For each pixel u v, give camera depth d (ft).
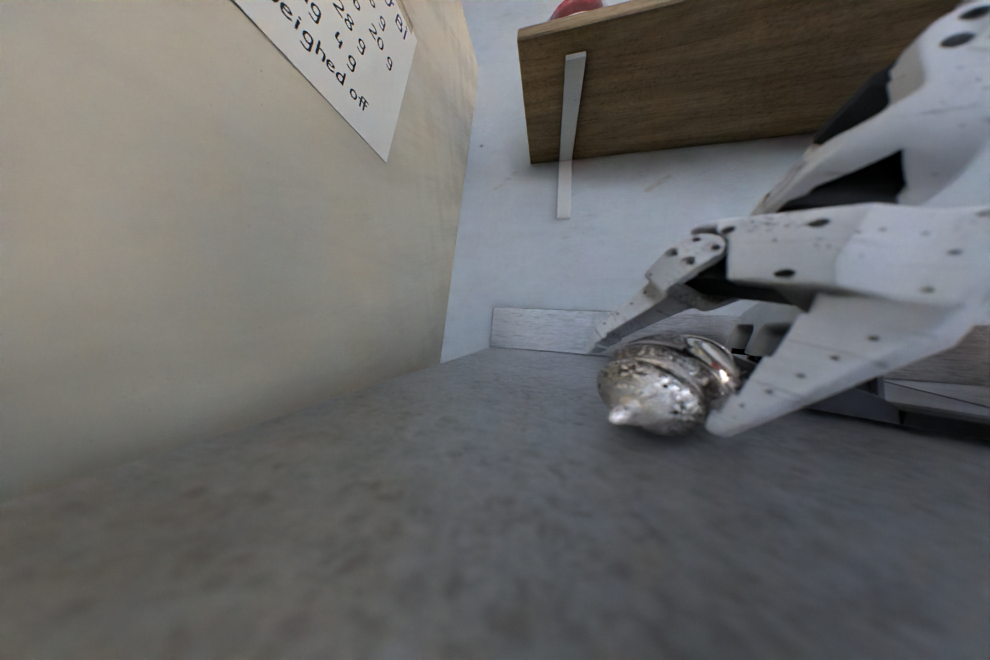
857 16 0.858
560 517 0.171
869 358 0.204
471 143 1.923
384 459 0.229
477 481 0.205
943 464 0.283
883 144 0.227
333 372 0.788
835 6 0.836
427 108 1.278
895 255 0.201
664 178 1.502
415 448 0.252
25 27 0.313
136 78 0.397
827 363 0.221
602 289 1.447
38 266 0.328
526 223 1.659
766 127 1.325
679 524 0.170
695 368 0.318
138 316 0.409
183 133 0.449
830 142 0.268
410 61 1.107
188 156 0.456
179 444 0.462
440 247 1.500
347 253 0.821
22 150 0.314
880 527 0.178
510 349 1.397
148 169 0.412
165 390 0.442
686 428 0.285
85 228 0.359
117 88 0.380
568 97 1.186
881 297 0.200
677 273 0.329
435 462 0.229
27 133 0.317
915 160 0.222
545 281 1.540
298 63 0.635
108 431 0.386
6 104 0.304
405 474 0.209
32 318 0.325
